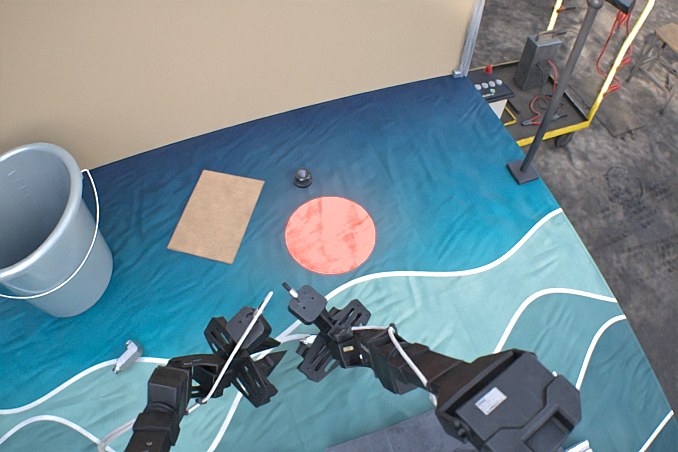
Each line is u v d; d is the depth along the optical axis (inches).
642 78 99.94
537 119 81.91
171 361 23.97
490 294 35.98
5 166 30.72
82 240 30.70
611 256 73.80
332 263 37.57
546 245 38.22
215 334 28.11
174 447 29.89
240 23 36.22
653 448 28.50
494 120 45.82
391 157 43.17
